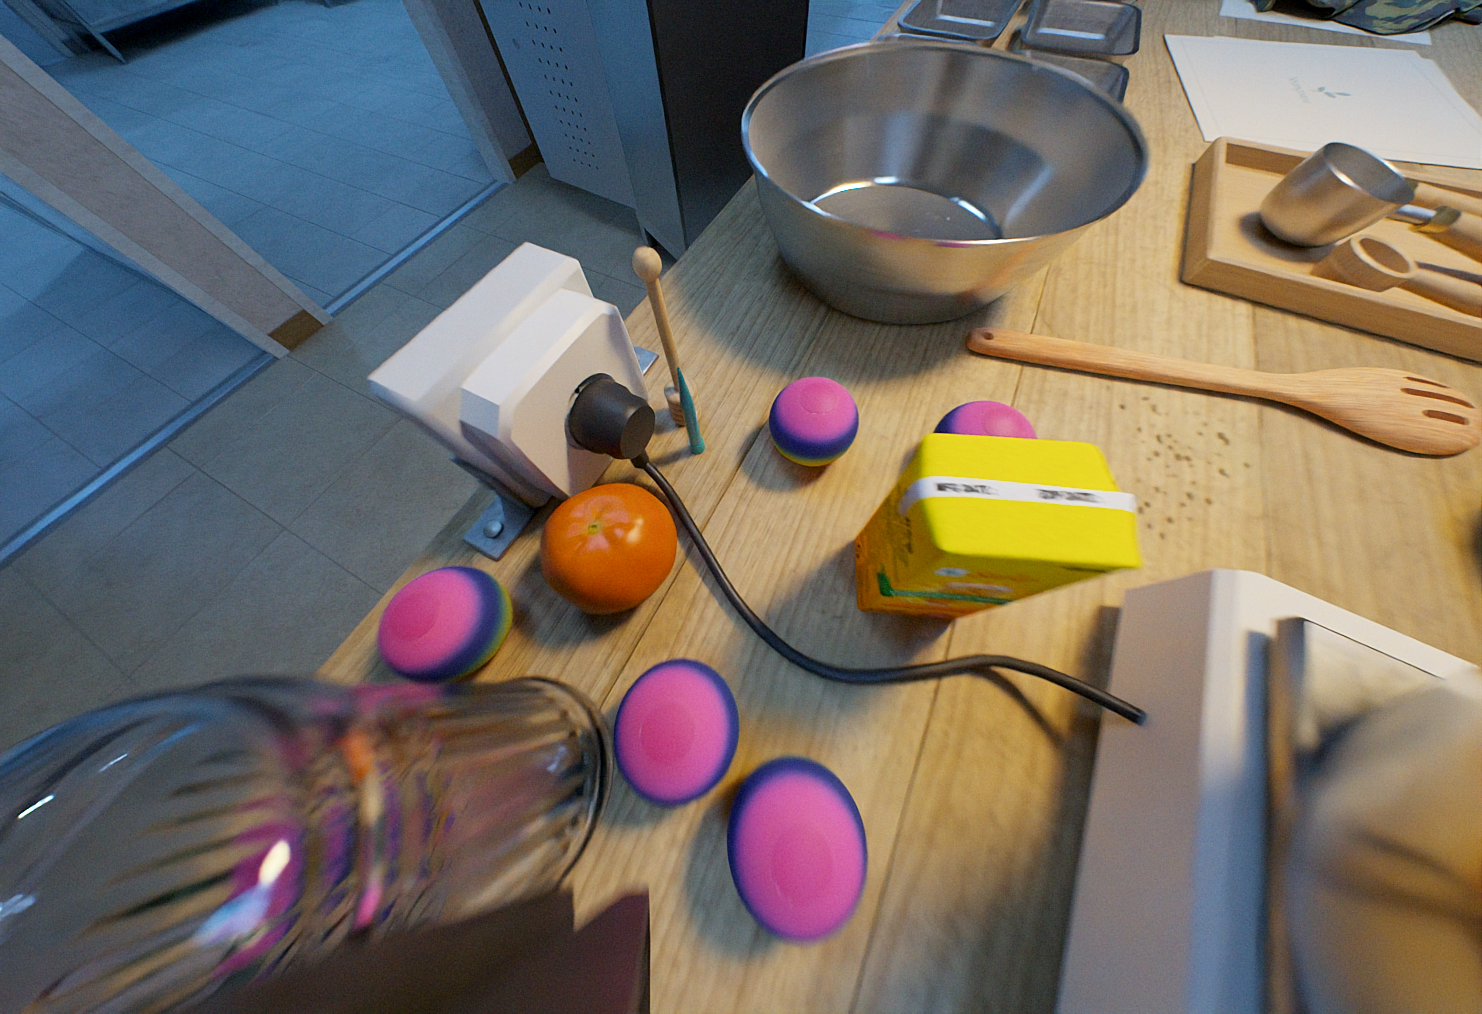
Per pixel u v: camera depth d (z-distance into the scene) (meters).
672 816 0.168
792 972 0.147
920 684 0.187
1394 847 0.079
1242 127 0.393
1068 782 0.169
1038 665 0.175
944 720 0.181
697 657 0.195
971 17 0.527
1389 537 0.212
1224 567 0.207
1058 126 0.286
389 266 1.699
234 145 2.218
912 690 0.186
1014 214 0.317
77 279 1.724
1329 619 0.142
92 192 1.039
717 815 0.168
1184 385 0.255
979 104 0.315
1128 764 0.150
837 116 0.330
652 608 0.207
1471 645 0.188
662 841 0.165
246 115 2.378
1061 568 0.112
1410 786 0.081
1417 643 0.138
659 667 0.164
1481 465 0.229
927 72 0.314
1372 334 0.274
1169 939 0.114
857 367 0.274
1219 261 0.282
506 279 0.175
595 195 1.898
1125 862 0.135
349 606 1.066
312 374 1.440
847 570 0.212
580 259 1.688
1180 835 0.124
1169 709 0.145
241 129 2.300
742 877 0.132
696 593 0.209
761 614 0.203
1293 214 0.291
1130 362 0.257
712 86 1.090
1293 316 0.283
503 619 0.185
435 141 2.174
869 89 0.323
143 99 2.519
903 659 0.192
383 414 1.350
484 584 0.183
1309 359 0.266
